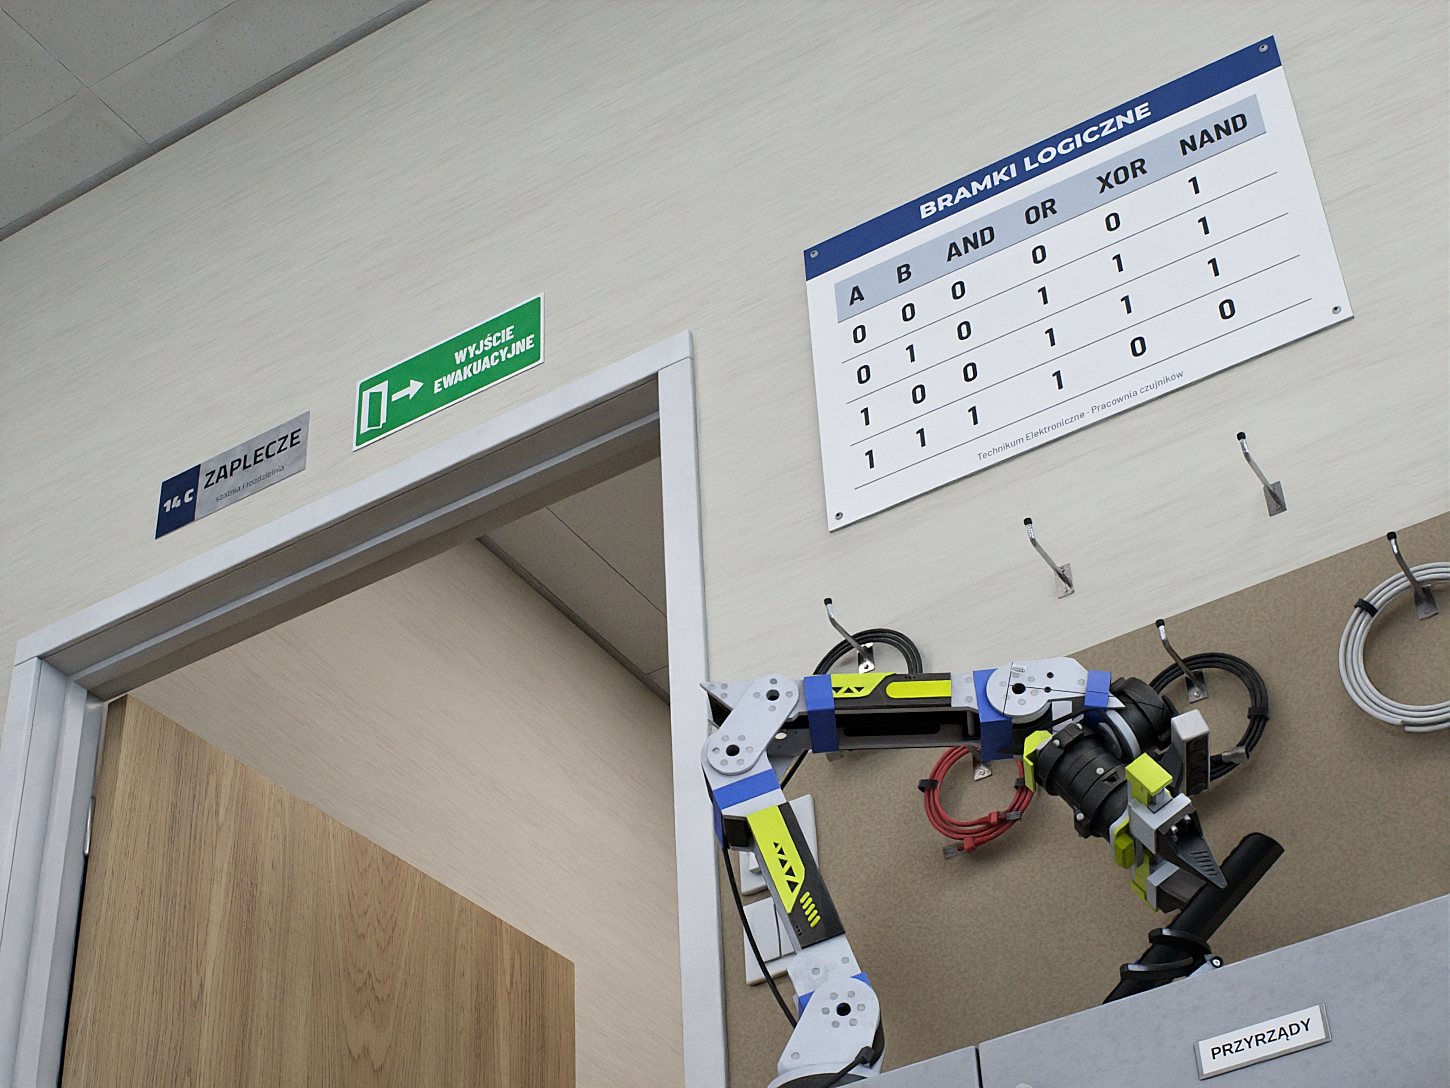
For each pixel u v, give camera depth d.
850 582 2.560
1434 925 1.516
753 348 2.831
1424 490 2.233
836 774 2.436
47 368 3.669
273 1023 3.327
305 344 3.327
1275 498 2.318
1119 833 1.975
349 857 3.614
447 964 3.711
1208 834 2.170
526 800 4.448
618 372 2.919
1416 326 2.334
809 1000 1.907
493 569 4.651
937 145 2.841
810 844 2.396
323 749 3.937
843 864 2.373
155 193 3.765
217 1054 3.209
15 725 3.216
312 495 3.141
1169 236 2.562
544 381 3.006
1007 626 2.417
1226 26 2.686
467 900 3.820
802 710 2.078
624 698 4.938
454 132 3.400
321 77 3.675
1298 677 2.204
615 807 4.738
